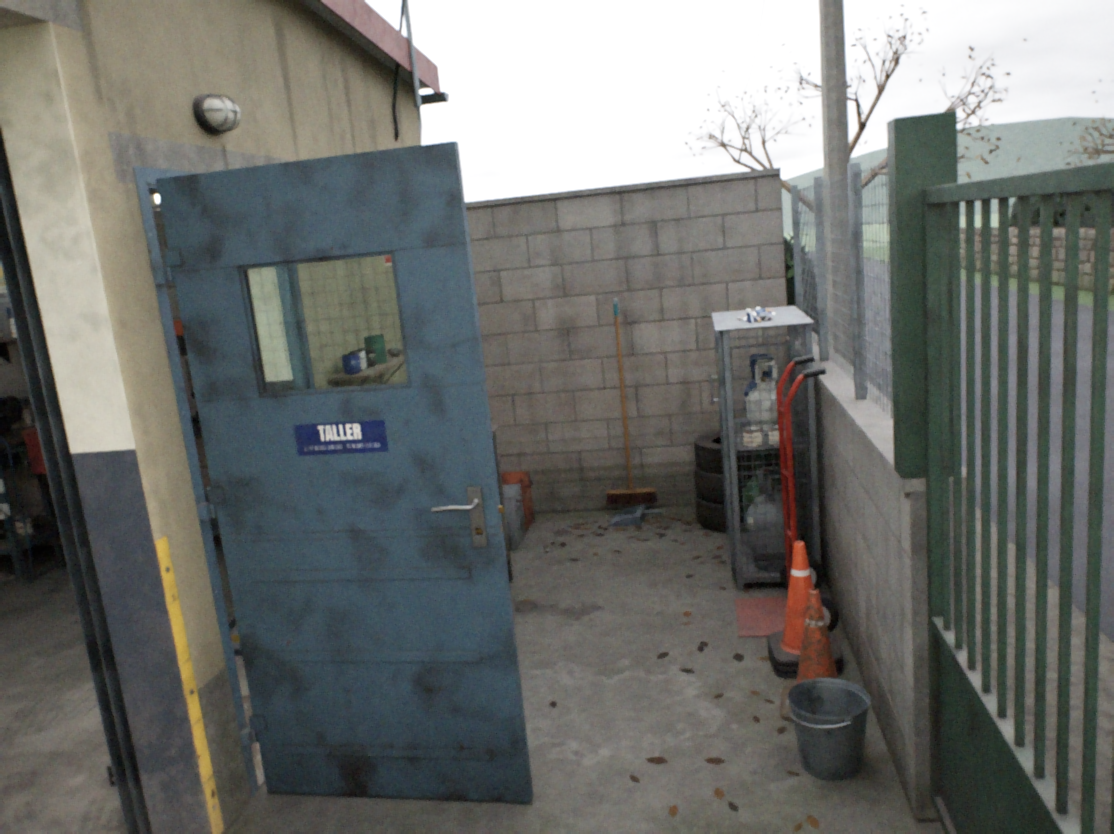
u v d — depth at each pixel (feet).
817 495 13.997
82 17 8.185
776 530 14.524
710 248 17.971
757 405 14.839
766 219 17.692
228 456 9.363
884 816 8.830
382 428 8.942
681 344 18.473
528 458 19.497
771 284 17.950
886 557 9.356
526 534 18.358
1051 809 5.455
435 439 8.856
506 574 9.085
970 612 7.046
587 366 18.864
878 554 9.797
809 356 13.093
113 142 8.506
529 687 12.080
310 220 8.617
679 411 18.780
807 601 10.669
